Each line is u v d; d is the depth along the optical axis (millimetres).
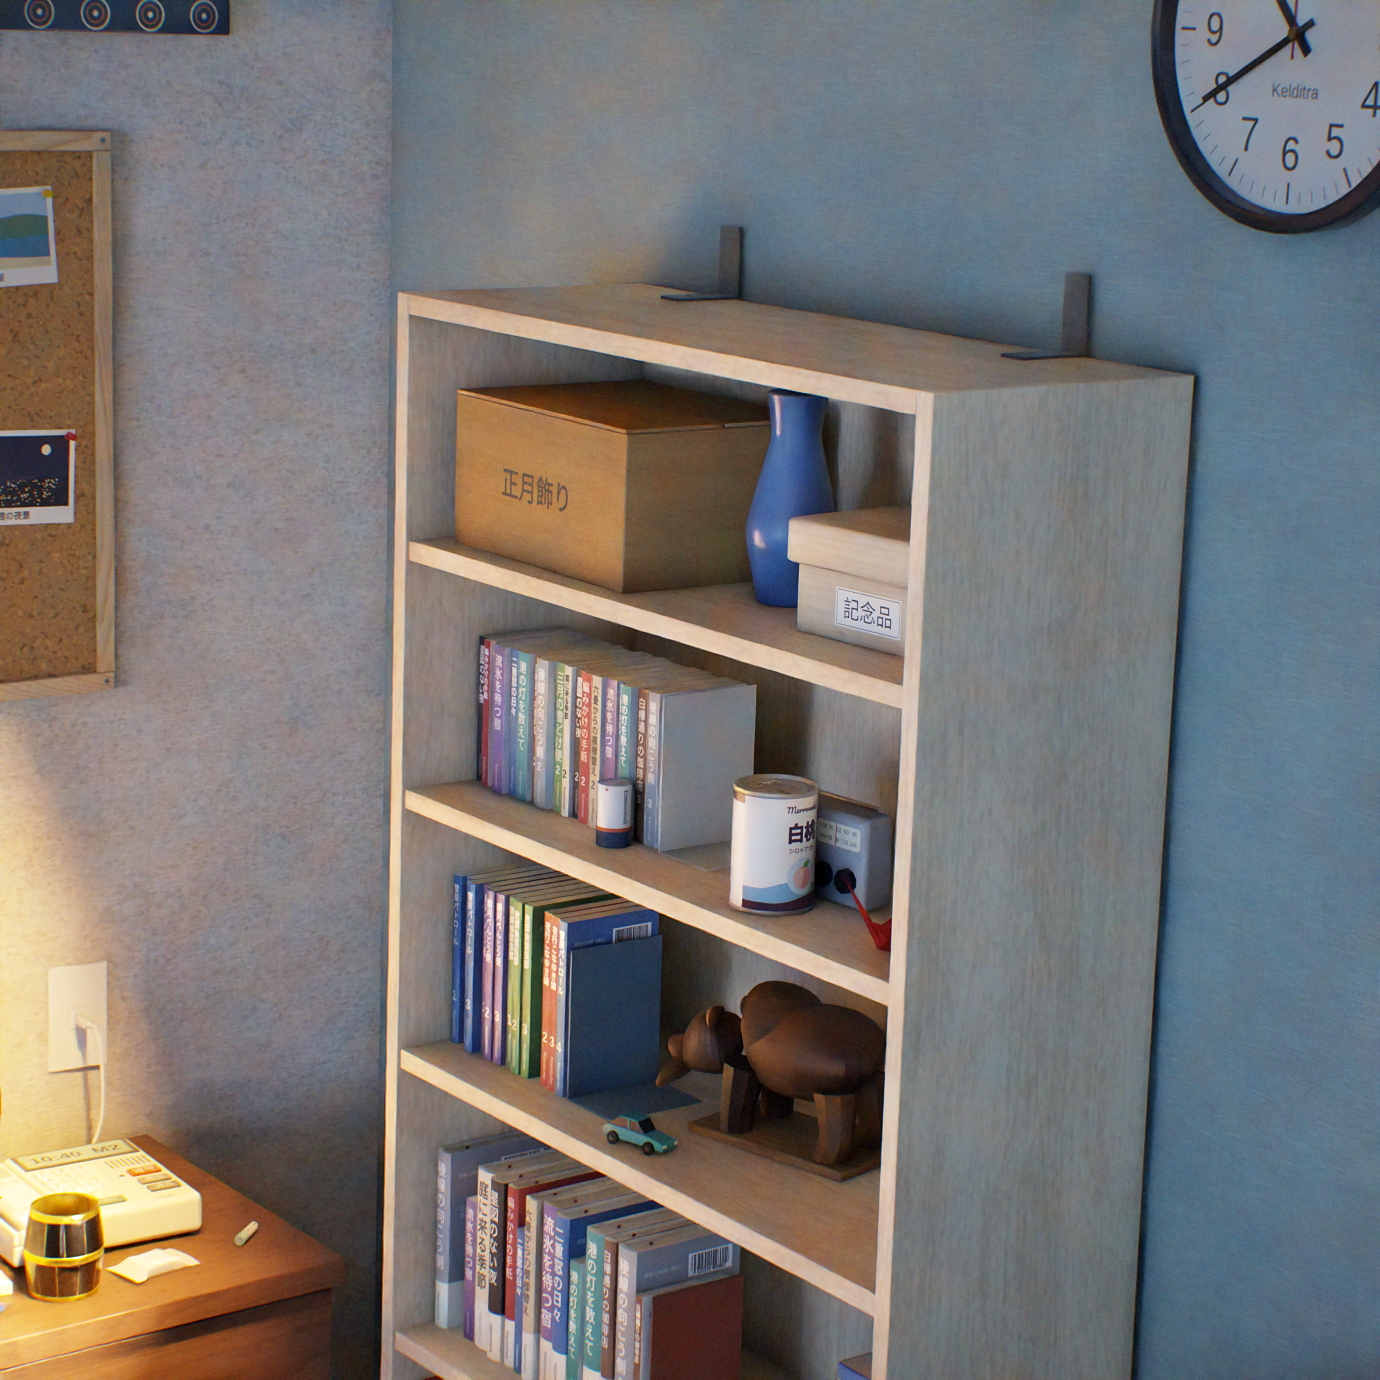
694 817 3197
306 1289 3512
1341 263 2726
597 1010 3312
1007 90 3018
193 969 3891
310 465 3857
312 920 3977
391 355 3890
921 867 2768
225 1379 3482
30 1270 3403
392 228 3860
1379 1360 2816
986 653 2767
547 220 3611
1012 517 2756
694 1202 3059
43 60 3570
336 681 3934
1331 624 2772
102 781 3772
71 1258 3388
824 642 2913
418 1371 3540
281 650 3881
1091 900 2896
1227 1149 2931
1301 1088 2853
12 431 3613
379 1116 4086
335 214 3816
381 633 3959
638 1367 3248
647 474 3089
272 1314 3502
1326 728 2788
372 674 3962
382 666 3969
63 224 3605
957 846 2788
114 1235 3528
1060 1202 2943
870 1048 3133
